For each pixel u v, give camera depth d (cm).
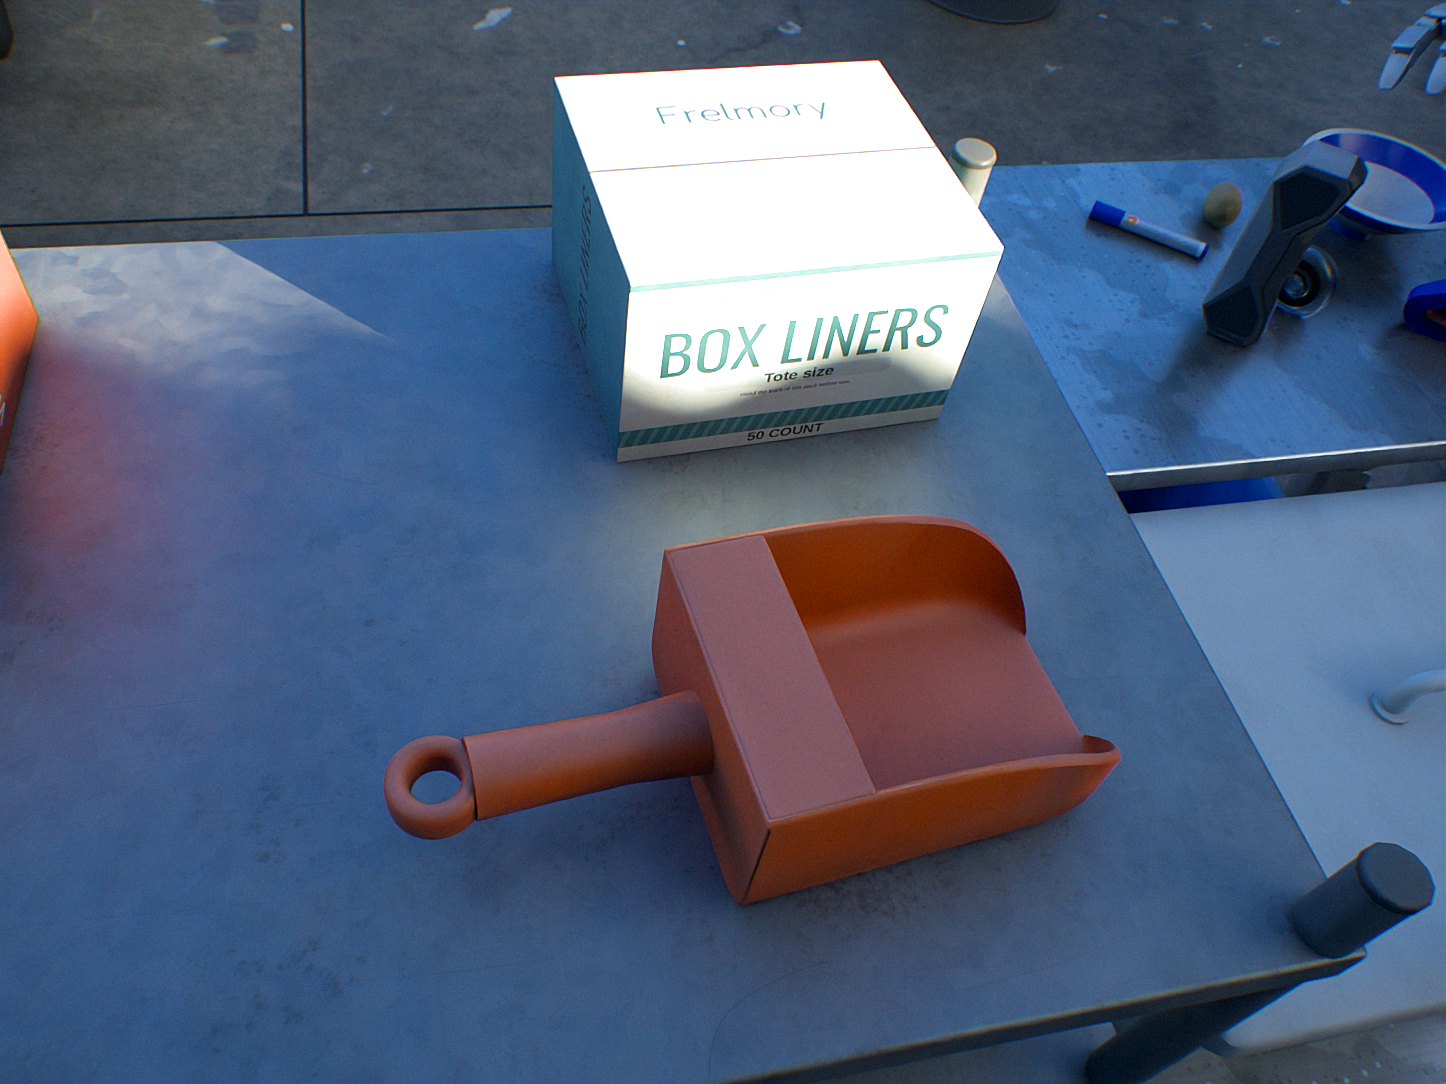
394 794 50.1
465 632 63.3
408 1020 50.9
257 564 64.6
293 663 61.0
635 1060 50.9
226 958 51.6
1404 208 138.4
